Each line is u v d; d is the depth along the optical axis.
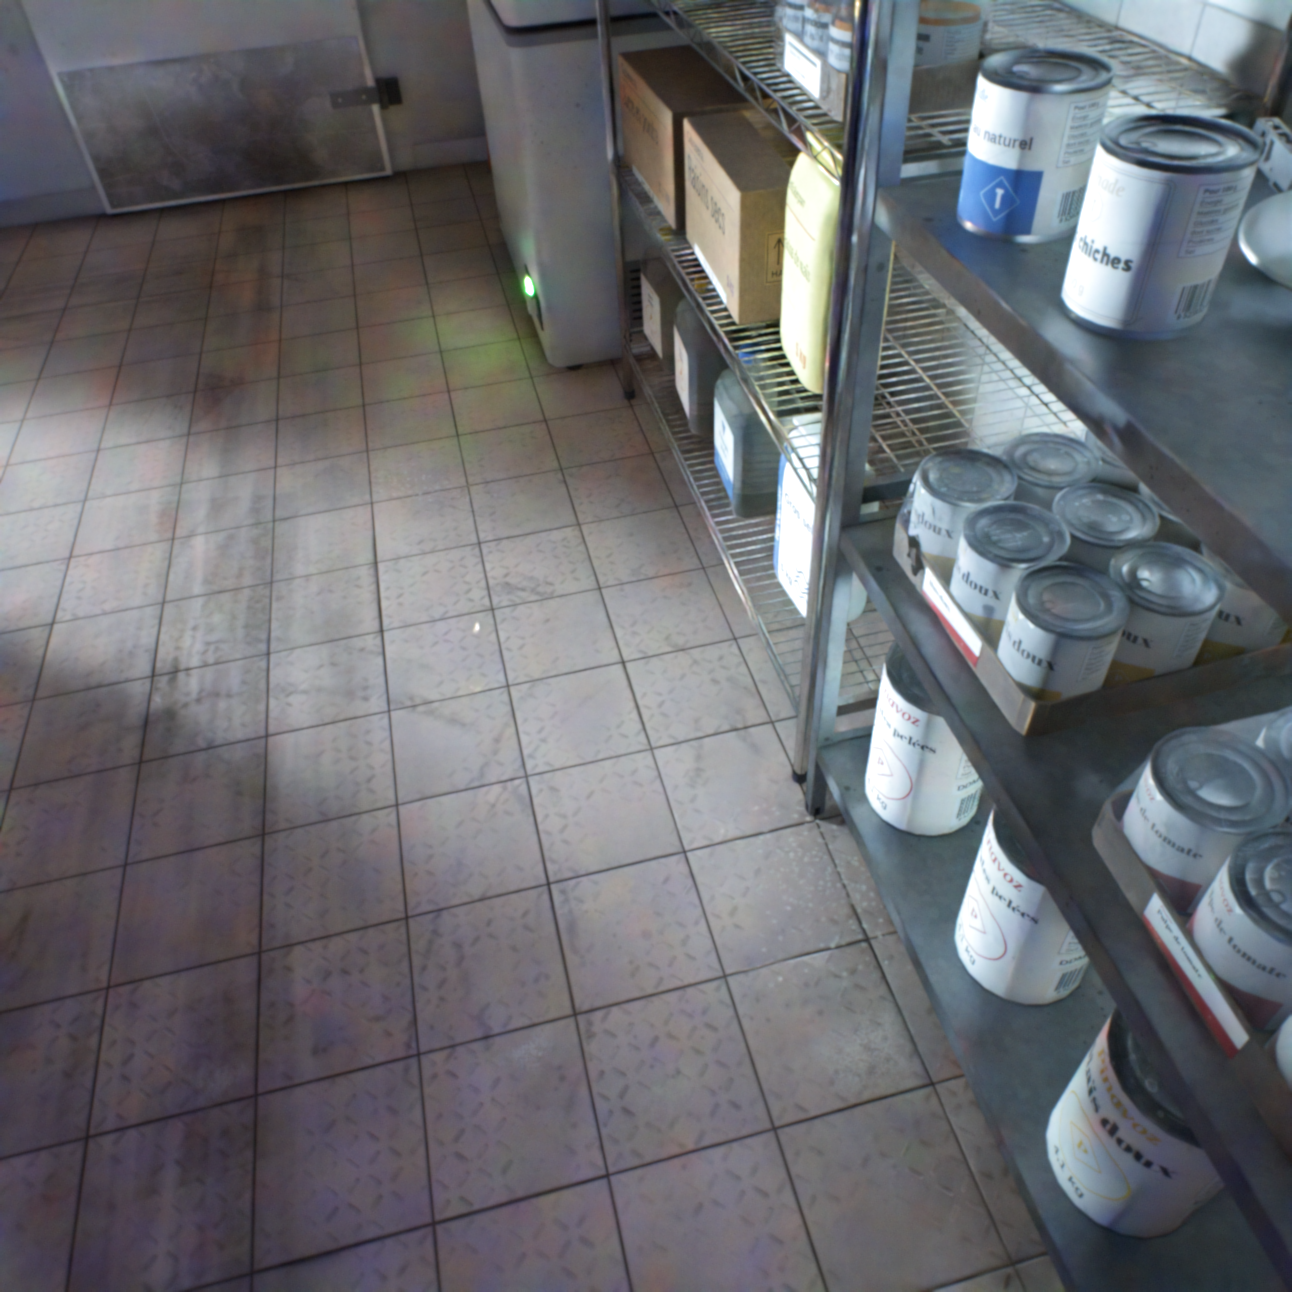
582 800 1.638
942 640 1.057
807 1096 1.291
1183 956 0.768
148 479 2.346
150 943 1.487
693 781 1.656
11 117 3.286
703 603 1.960
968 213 0.843
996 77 0.766
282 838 1.610
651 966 1.428
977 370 1.803
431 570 2.066
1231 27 1.109
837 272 1.052
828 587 1.281
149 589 2.063
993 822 1.079
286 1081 1.332
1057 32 1.368
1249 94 1.079
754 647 1.869
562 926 1.478
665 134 1.739
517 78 2.087
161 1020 1.400
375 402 2.544
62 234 3.421
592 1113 1.287
